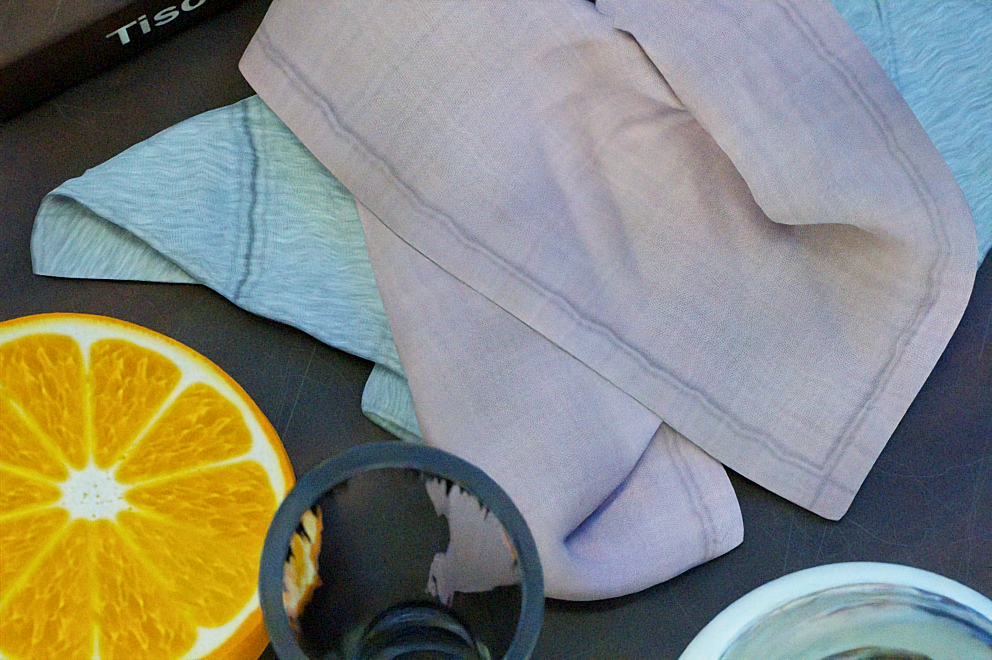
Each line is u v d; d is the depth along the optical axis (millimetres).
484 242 543
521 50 534
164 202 545
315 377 556
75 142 563
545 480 524
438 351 534
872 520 556
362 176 543
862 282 550
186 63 568
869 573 392
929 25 572
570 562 525
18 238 559
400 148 543
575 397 535
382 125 542
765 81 519
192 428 496
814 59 524
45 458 481
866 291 551
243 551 487
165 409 495
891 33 571
